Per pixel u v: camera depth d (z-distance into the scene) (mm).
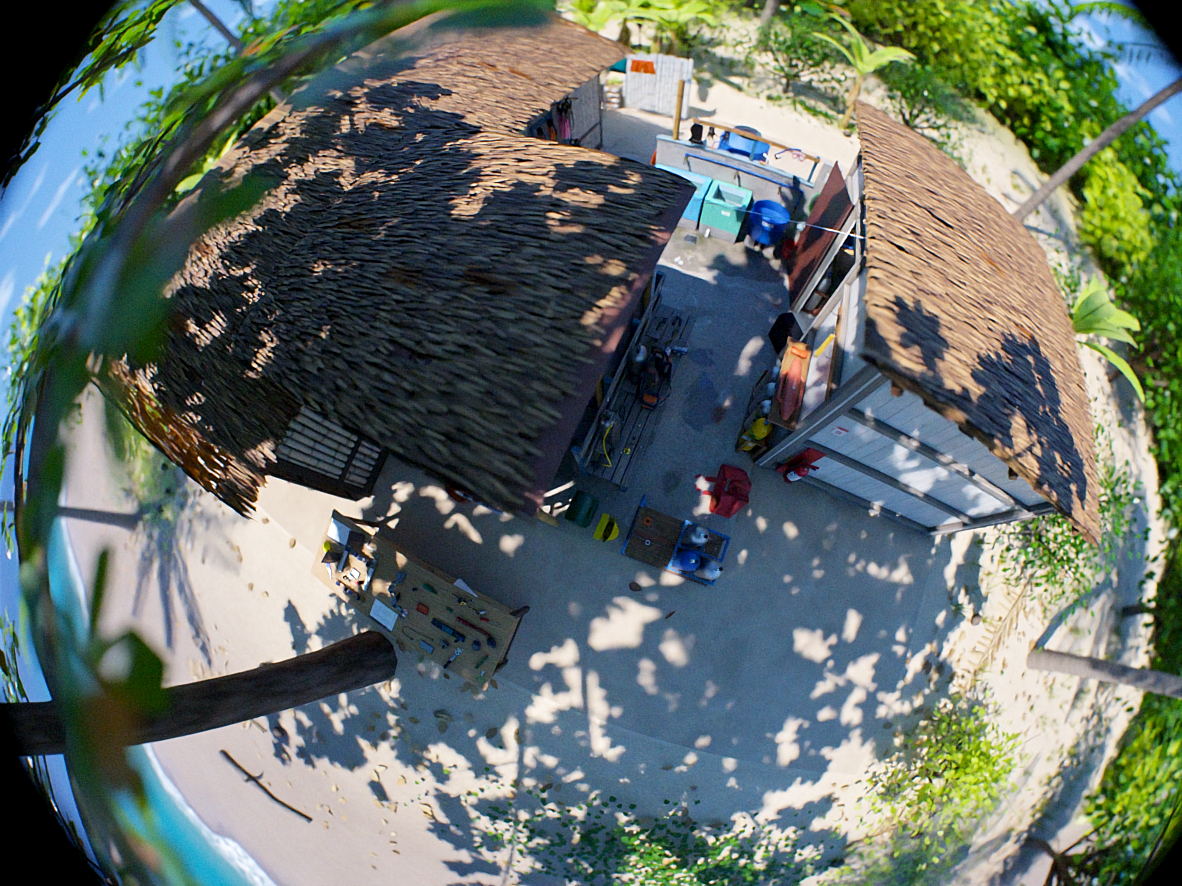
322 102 2215
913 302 1700
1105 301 1727
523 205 2319
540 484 1913
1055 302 2198
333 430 3280
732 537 4021
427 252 2136
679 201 2514
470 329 2010
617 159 2556
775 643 3681
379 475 4181
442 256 2143
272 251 2099
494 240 2204
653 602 3829
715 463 4251
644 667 3629
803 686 3522
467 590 3625
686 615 3788
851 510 4094
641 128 6271
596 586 3874
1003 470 2136
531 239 2223
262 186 359
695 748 3343
